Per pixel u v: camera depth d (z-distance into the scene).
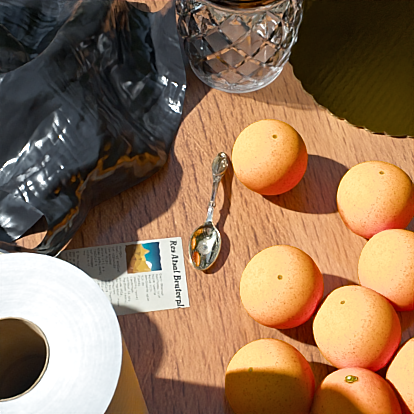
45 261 0.387
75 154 0.618
